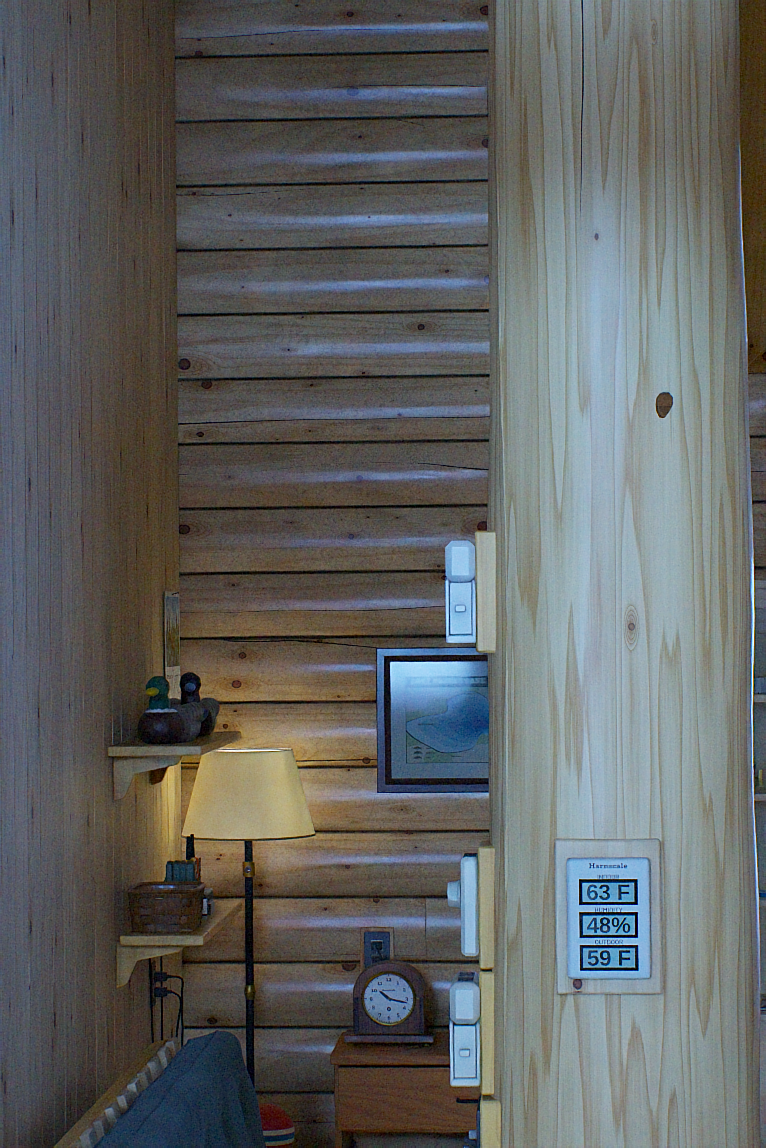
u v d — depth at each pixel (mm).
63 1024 6004
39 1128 5715
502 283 3428
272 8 7936
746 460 3441
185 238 7946
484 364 7890
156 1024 7385
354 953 7892
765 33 7823
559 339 3368
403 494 7899
